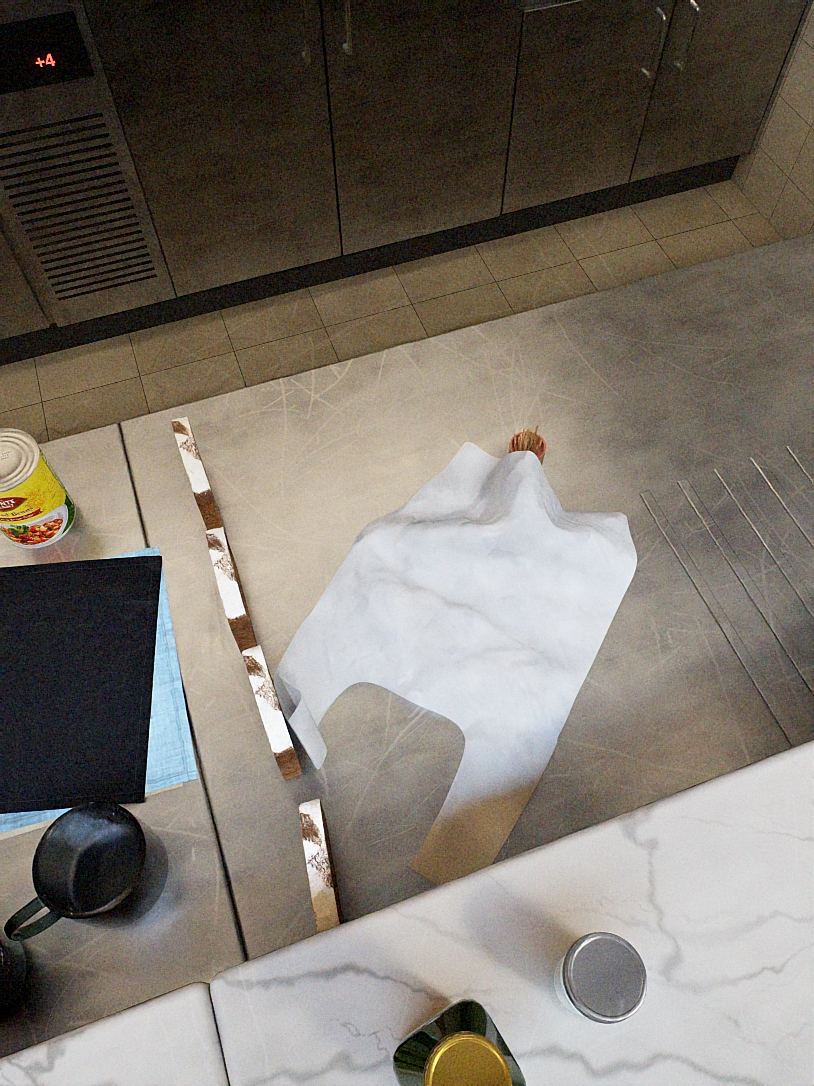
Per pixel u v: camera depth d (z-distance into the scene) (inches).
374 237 86.01
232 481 35.18
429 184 82.93
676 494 34.75
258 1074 18.52
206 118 69.62
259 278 87.71
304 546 33.56
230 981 19.45
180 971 25.87
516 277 91.68
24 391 83.76
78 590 32.45
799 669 30.68
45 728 29.67
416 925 20.03
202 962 26.00
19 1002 25.47
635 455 35.77
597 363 38.42
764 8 79.59
